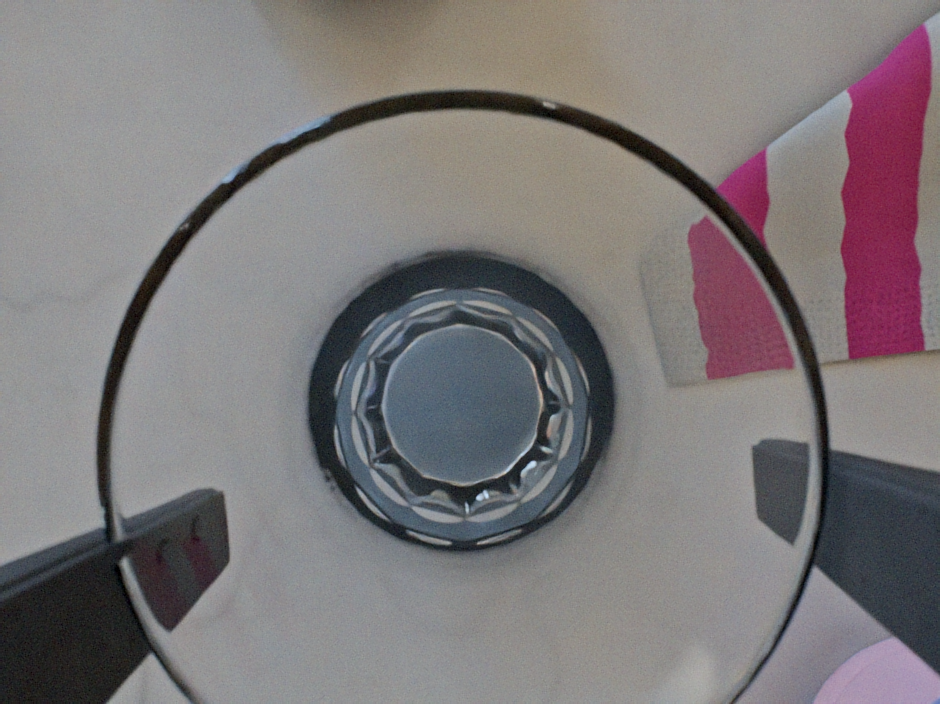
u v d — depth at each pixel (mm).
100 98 169
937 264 170
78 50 169
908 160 165
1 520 169
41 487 169
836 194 165
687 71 172
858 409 173
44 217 169
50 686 60
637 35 171
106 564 70
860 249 168
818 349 171
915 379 173
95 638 67
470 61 171
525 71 171
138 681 170
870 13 172
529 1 171
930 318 171
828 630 173
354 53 170
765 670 172
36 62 169
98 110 169
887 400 173
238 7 170
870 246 168
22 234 169
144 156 170
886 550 66
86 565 67
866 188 165
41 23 169
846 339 171
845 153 163
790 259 168
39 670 59
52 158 169
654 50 171
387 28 170
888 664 155
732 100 172
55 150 169
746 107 172
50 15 169
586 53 171
